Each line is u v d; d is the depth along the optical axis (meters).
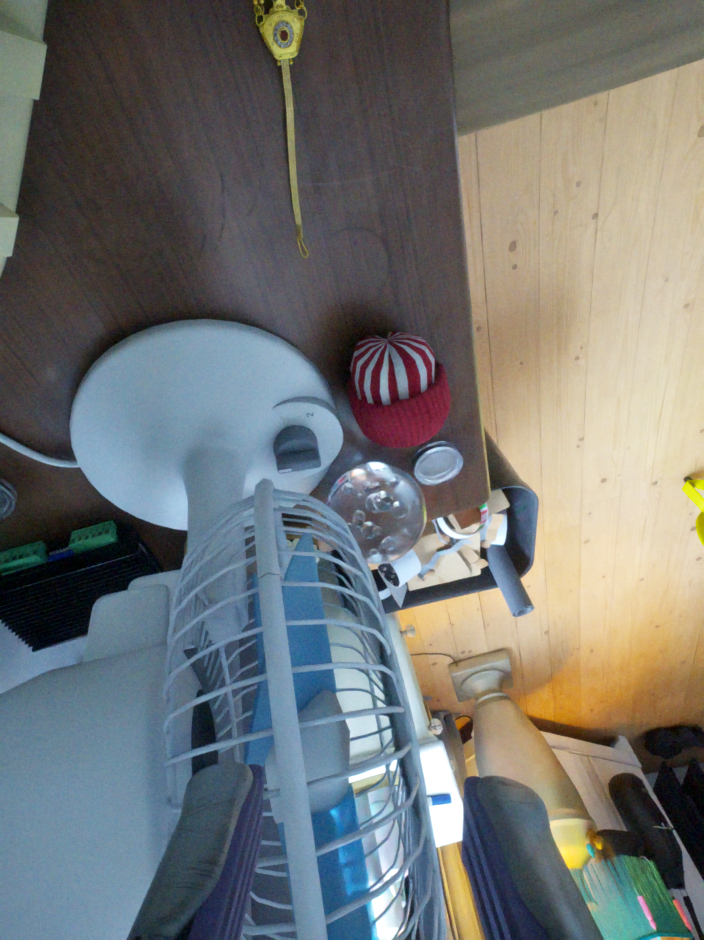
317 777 0.249
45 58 0.295
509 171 1.207
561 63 0.377
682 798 2.896
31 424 0.414
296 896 0.160
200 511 0.362
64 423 0.418
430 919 0.242
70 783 0.222
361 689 0.364
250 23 0.298
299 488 0.468
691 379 1.645
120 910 0.219
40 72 0.268
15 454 0.427
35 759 0.227
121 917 0.221
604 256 1.363
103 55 0.297
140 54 0.298
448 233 0.377
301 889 0.159
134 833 0.218
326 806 0.255
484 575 1.259
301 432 0.413
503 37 0.363
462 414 0.474
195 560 0.286
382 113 0.330
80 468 0.444
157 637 0.296
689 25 0.380
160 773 0.228
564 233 1.310
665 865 2.494
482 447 0.501
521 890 0.093
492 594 2.151
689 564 2.218
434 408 0.402
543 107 0.390
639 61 0.386
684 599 2.367
